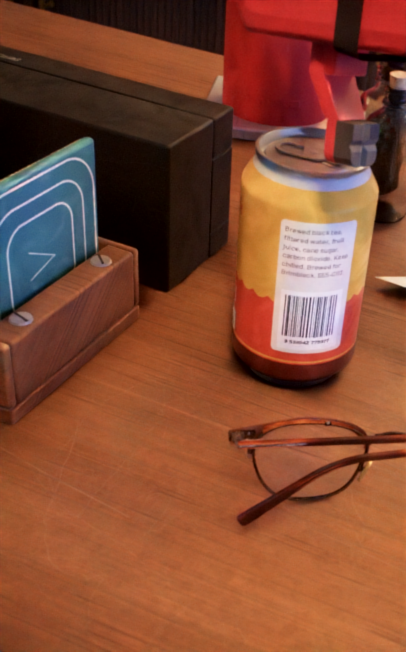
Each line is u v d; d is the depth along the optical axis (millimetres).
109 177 506
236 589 364
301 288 432
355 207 416
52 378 444
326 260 425
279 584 369
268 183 412
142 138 486
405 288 574
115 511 390
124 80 553
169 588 360
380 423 461
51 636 336
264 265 430
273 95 725
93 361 474
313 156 423
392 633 356
